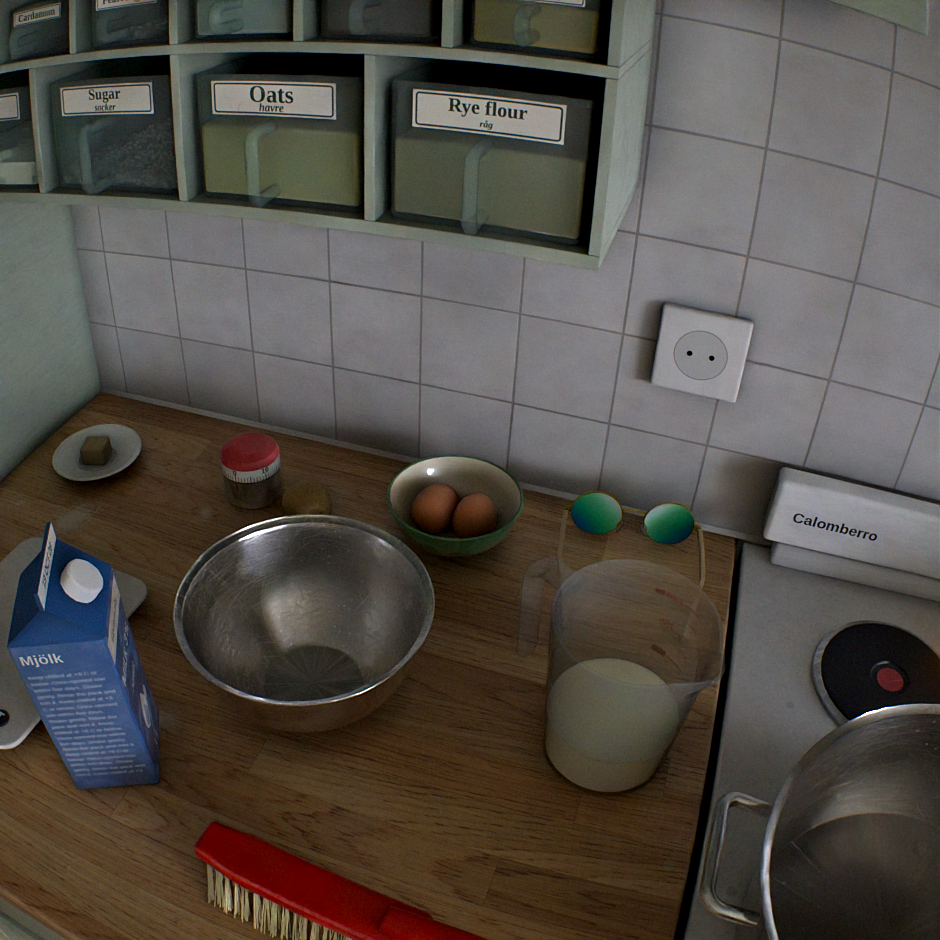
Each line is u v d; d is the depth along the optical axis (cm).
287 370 93.1
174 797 59.2
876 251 64.8
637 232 71.8
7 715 61.0
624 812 59.9
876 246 64.6
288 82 53.5
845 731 50.9
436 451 92.8
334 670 70.1
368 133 53.3
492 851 57.2
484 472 86.5
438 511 81.4
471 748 64.6
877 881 51.9
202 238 86.6
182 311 93.1
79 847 54.4
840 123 59.8
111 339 99.2
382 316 85.2
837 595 79.1
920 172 59.3
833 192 63.5
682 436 81.8
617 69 45.9
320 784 61.2
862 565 78.8
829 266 67.3
